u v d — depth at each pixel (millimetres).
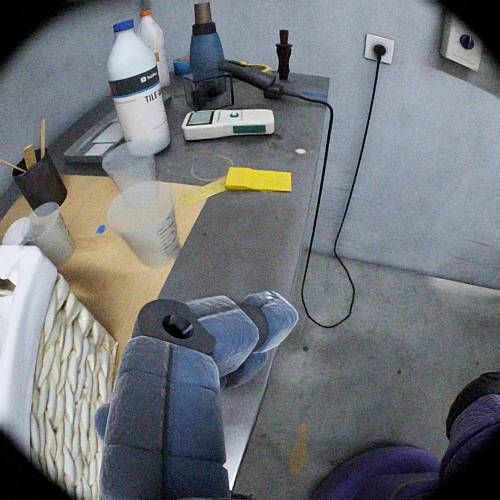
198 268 297
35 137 477
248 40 694
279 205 351
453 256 1140
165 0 596
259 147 434
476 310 1133
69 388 148
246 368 82
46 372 126
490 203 840
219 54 515
